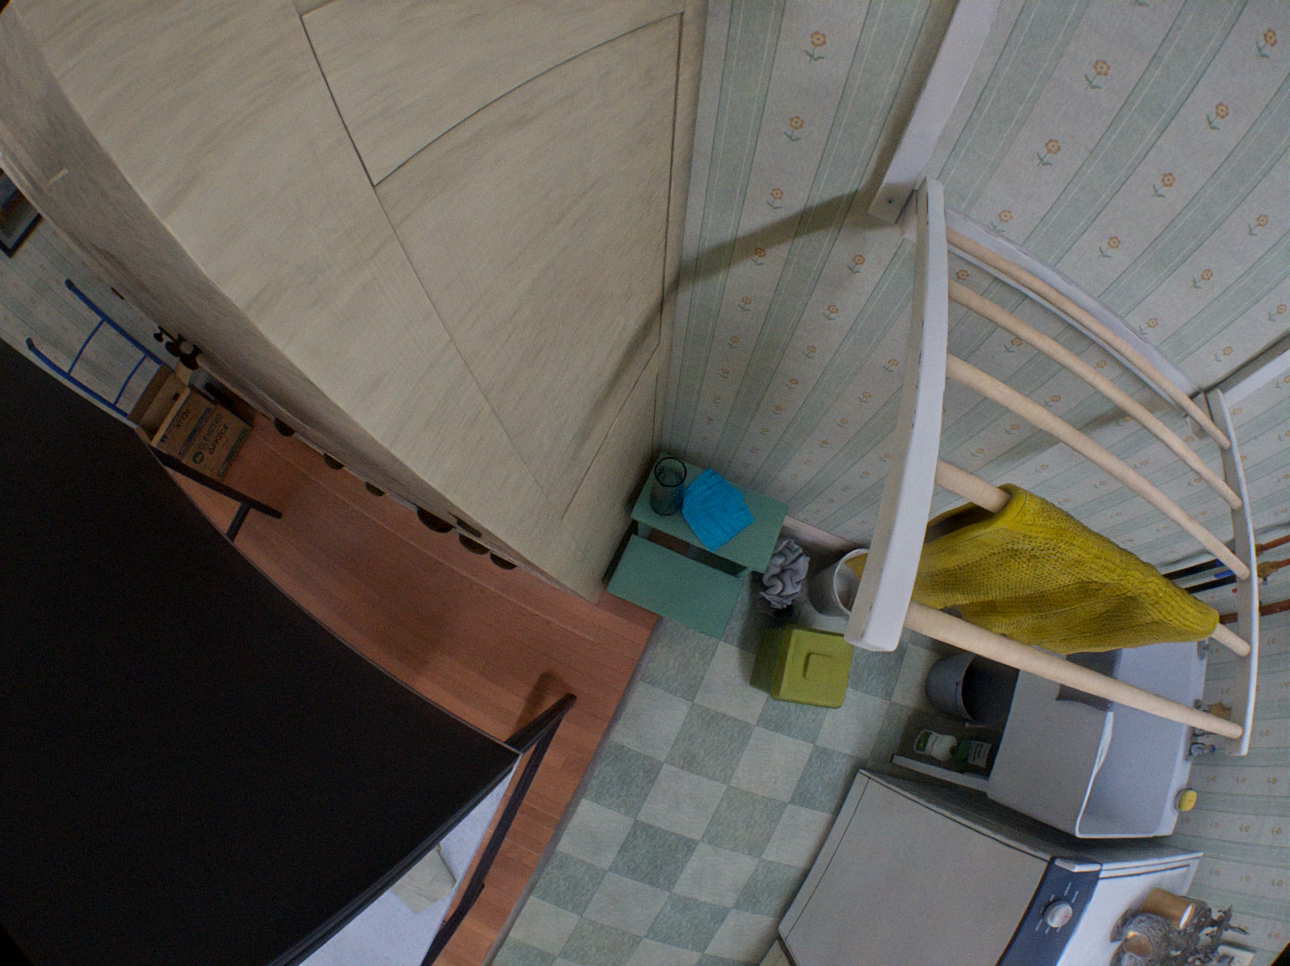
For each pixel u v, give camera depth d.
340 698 0.433
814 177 0.434
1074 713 0.611
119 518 0.361
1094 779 0.655
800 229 0.510
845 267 0.530
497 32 0.139
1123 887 0.282
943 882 0.580
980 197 0.348
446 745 0.482
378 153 0.130
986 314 0.282
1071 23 0.140
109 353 0.994
